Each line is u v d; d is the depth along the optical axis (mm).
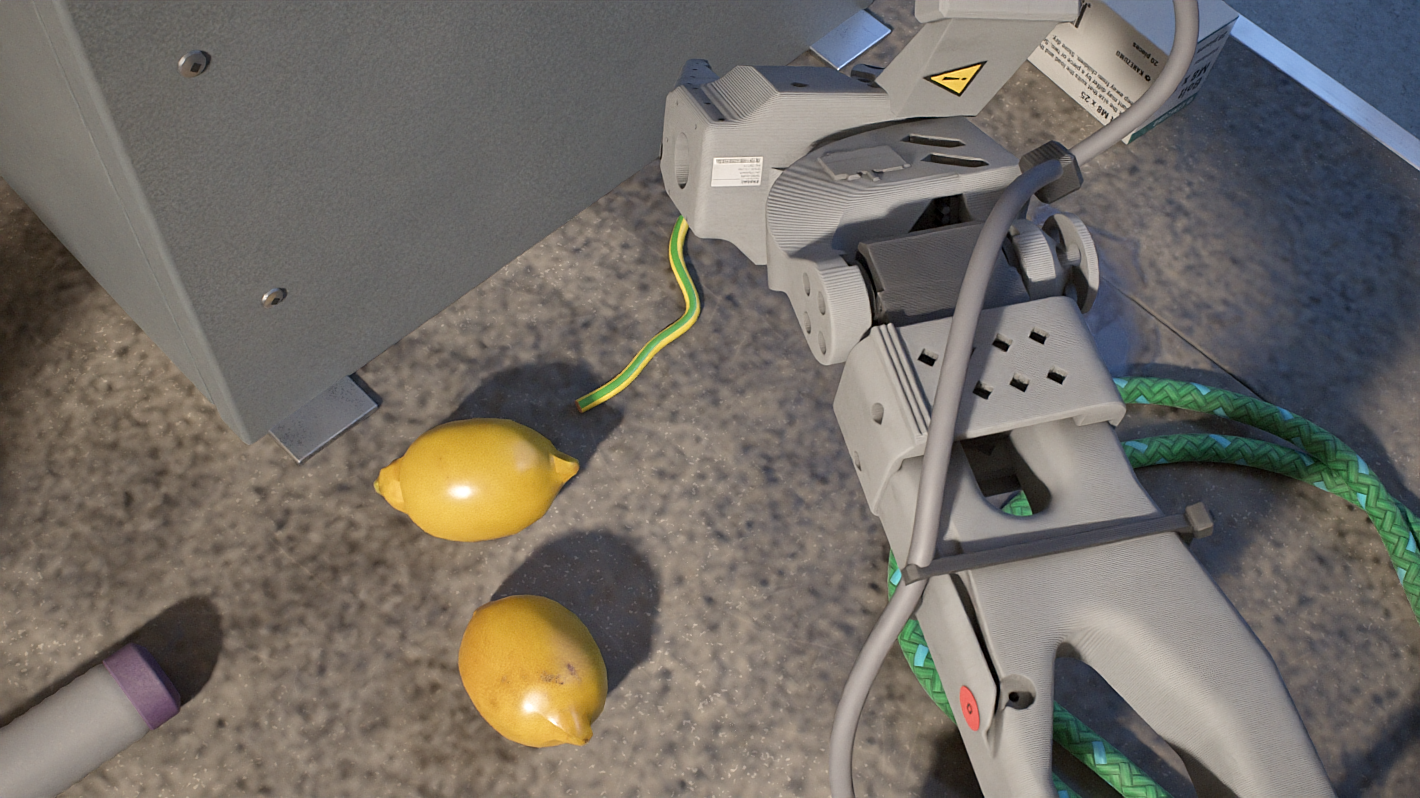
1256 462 587
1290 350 627
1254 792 257
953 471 284
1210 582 276
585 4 527
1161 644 269
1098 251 645
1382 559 579
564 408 586
